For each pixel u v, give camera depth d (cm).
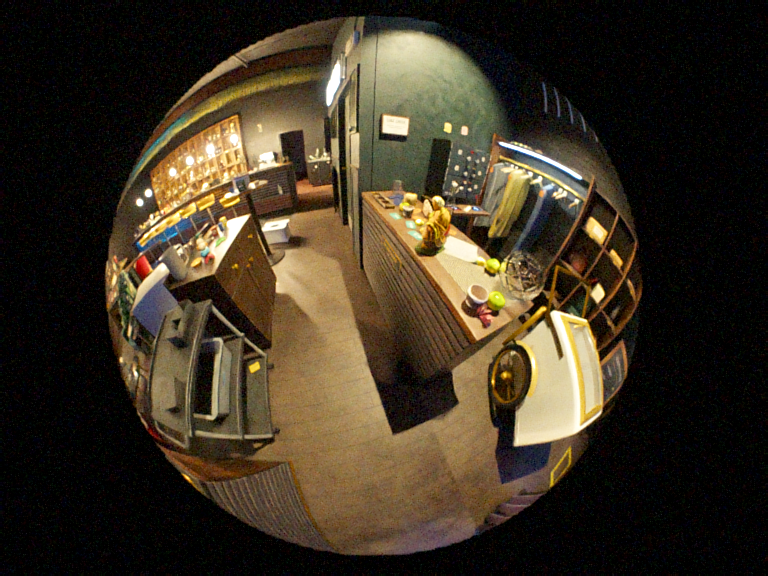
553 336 62.6
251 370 96.1
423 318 77.4
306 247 231.6
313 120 359.3
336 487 58.1
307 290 175.2
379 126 95.7
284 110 299.8
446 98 80.8
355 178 135.6
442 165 114.3
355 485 60.5
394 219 95.2
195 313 50.4
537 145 89.4
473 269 66.2
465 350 55.3
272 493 30.0
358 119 89.3
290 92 258.3
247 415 73.2
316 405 99.6
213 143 249.8
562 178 80.6
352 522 35.9
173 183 249.0
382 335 143.0
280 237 235.3
